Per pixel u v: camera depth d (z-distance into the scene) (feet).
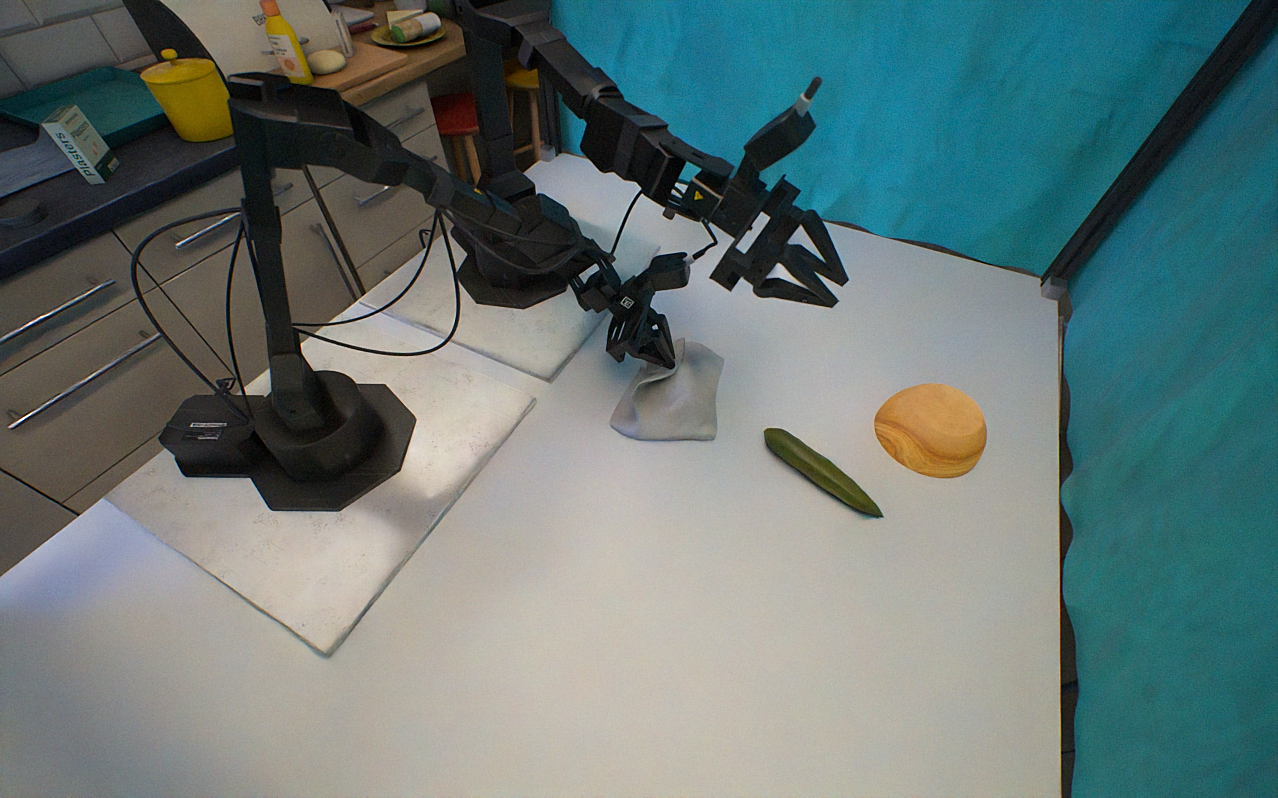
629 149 1.690
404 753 1.662
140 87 4.259
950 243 3.372
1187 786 1.274
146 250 3.491
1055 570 2.047
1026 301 3.067
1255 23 2.113
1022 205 3.005
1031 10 2.479
